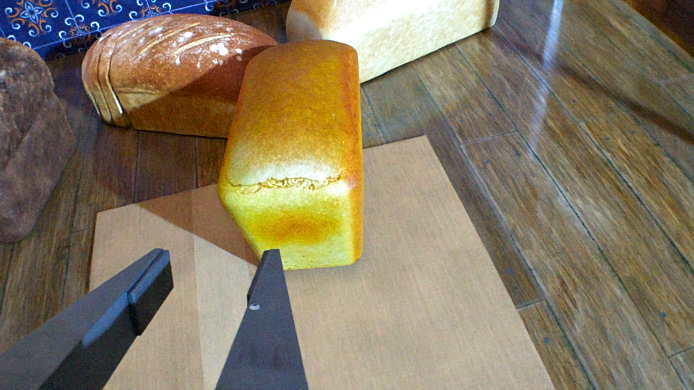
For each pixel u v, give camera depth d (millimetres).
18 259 505
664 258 433
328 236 407
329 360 400
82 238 517
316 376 392
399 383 382
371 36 599
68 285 477
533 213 483
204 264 475
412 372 387
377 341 407
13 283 484
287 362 108
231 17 803
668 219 460
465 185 515
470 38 696
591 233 460
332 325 421
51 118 551
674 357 370
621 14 714
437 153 550
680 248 437
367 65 624
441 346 399
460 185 516
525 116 577
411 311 423
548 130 558
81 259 498
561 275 434
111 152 606
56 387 102
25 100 495
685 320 390
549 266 442
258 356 110
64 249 509
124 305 140
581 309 410
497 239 467
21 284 482
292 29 626
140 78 556
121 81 565
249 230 397
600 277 428
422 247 465
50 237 522
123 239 505
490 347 394
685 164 505
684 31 835
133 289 143
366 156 551
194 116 579
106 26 772
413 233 476
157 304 160
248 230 398
